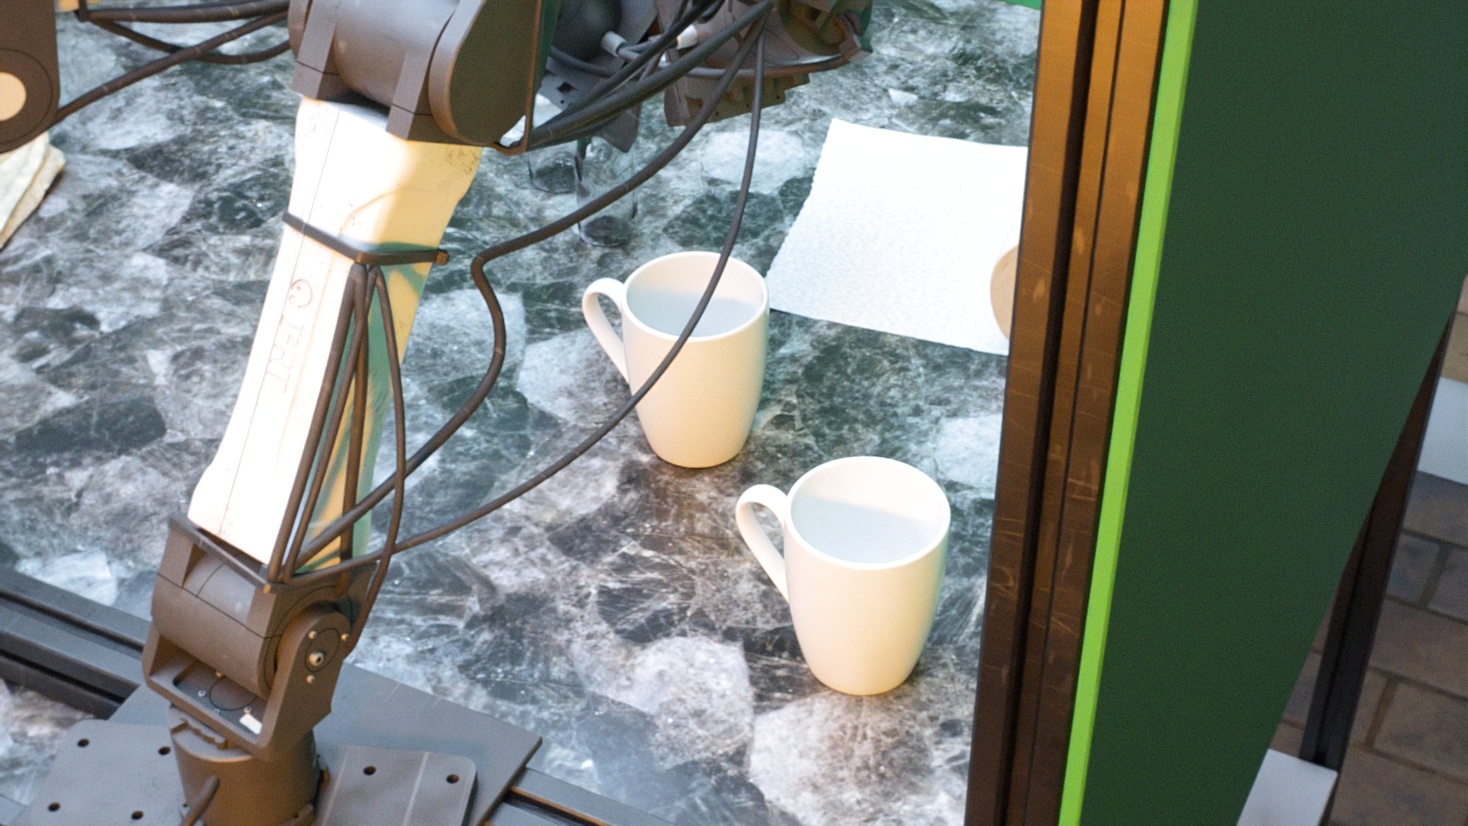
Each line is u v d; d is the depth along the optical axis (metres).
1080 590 0.631
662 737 1.183
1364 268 0.949
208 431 1.370
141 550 1.292
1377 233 0.956
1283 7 0.608
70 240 1.518
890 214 1.535
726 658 1.226
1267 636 1.016
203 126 1.621
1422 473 2.642
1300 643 1.168
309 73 0.956
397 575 1.275
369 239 0.954
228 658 0.999
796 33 1.185
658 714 1.196
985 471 1.339
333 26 0.949
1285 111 0.659
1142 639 0.698
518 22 0.942
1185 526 0.711
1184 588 0.747
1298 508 0.983
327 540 0.981
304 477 0.960
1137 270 0.559
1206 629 0.825
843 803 1.150
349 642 1.019
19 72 1.161
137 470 1.343
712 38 1.066
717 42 1.067
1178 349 0.612
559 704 1.201
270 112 1.635
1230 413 0.729
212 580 1.004
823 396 1.392
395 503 0.973
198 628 1.005
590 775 1.164
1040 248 0.568
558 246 1.510
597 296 1.469
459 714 1.134
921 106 1.637
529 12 0.946
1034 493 0.619
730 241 1.064
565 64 1.299
